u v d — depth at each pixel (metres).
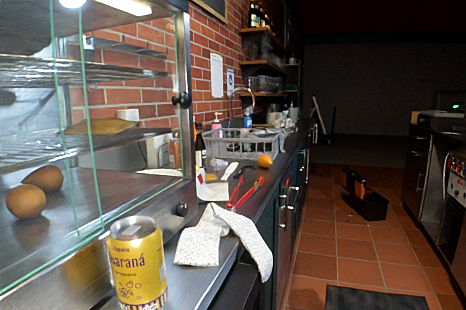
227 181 0.883
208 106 1.771
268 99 2.961
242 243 0.539
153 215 0.445
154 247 0.311
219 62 1.889
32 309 0.242
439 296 1.452
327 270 1.798
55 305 0.270
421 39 7.291
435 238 1.902
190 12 1.461
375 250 2.008
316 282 1.681
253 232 0.559
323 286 1.639
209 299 0.386
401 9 7.284
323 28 8.129
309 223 2.499
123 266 0.298
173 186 0.532
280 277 1.291
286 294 1.583
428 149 2.087
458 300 1.391
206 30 1.670
